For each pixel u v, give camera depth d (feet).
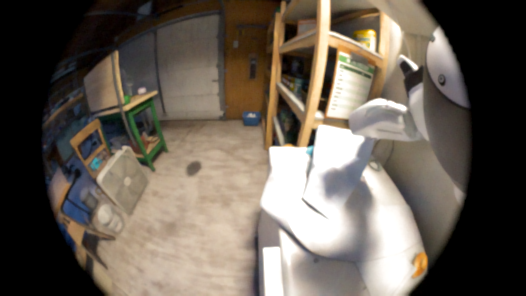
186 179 4.311
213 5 4.420
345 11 1.394
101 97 2.177
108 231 1.607
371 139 0.710
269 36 5.568
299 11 2.136
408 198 0.836
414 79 0.222
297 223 0.787
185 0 3.994
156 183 3.911
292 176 1.177
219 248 2.519
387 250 0.407
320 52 1.209
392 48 0.922
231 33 5.603
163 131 7.048
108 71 1.794
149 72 6.159
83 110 4.292
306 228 0.751
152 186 3.759
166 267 1.689
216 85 7.191
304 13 2.194
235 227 3.082
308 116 1.694
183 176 4.408
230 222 3.196
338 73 1.307
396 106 0.314
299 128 3.534
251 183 4.441
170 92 7.175
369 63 1.163
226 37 5.724
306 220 0.787
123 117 2.660
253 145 6.316
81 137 1.304
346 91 1.432
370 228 0.611
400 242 0.399
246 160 5.416
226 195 3.957
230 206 3.636
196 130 7.269
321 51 1.200
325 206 0.780
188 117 8.285
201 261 2.126
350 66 1.233
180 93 7.289
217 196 3.890
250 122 7.781
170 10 3.901
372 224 0.633
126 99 2.681
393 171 1.240
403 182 1.003
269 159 1.458
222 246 2.578
